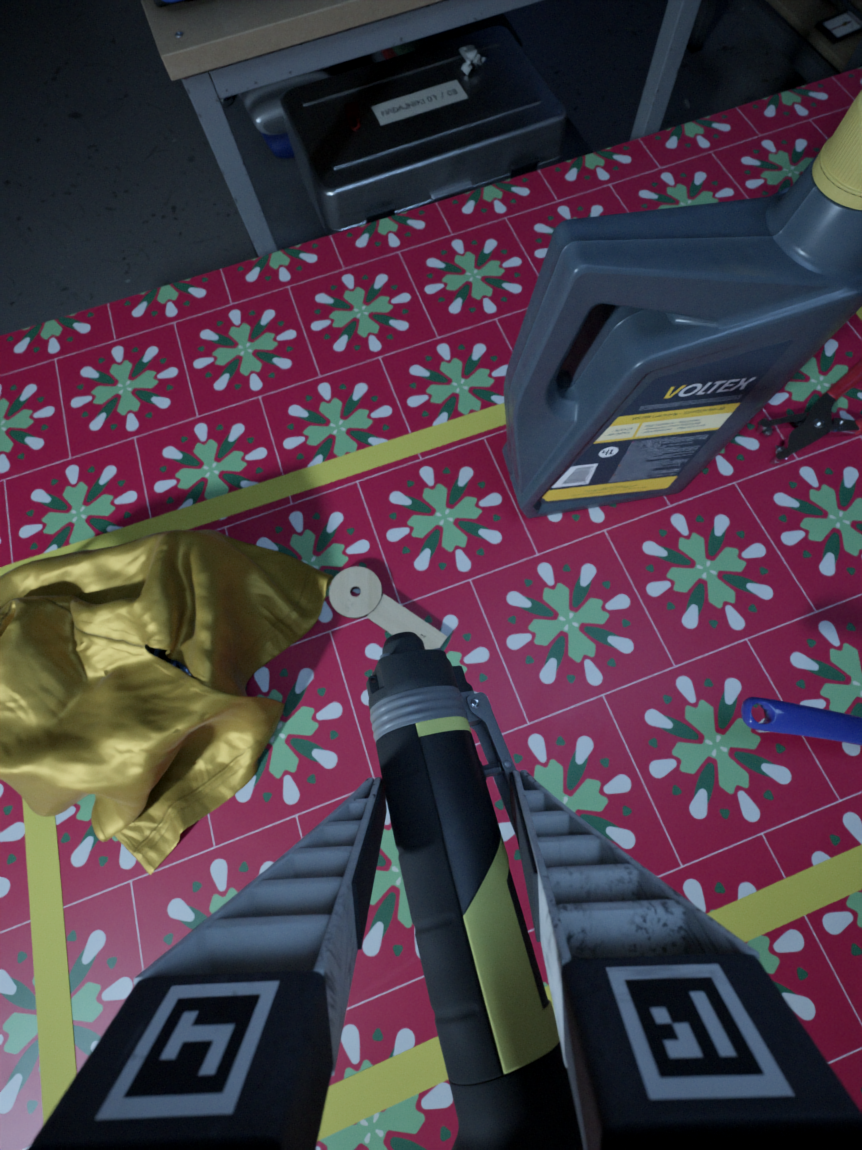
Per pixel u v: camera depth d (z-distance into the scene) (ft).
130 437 1.726
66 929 1.272
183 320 1.878
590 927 0.312
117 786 1.195
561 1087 0.356
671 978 0.260
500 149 2.611
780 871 1.244
